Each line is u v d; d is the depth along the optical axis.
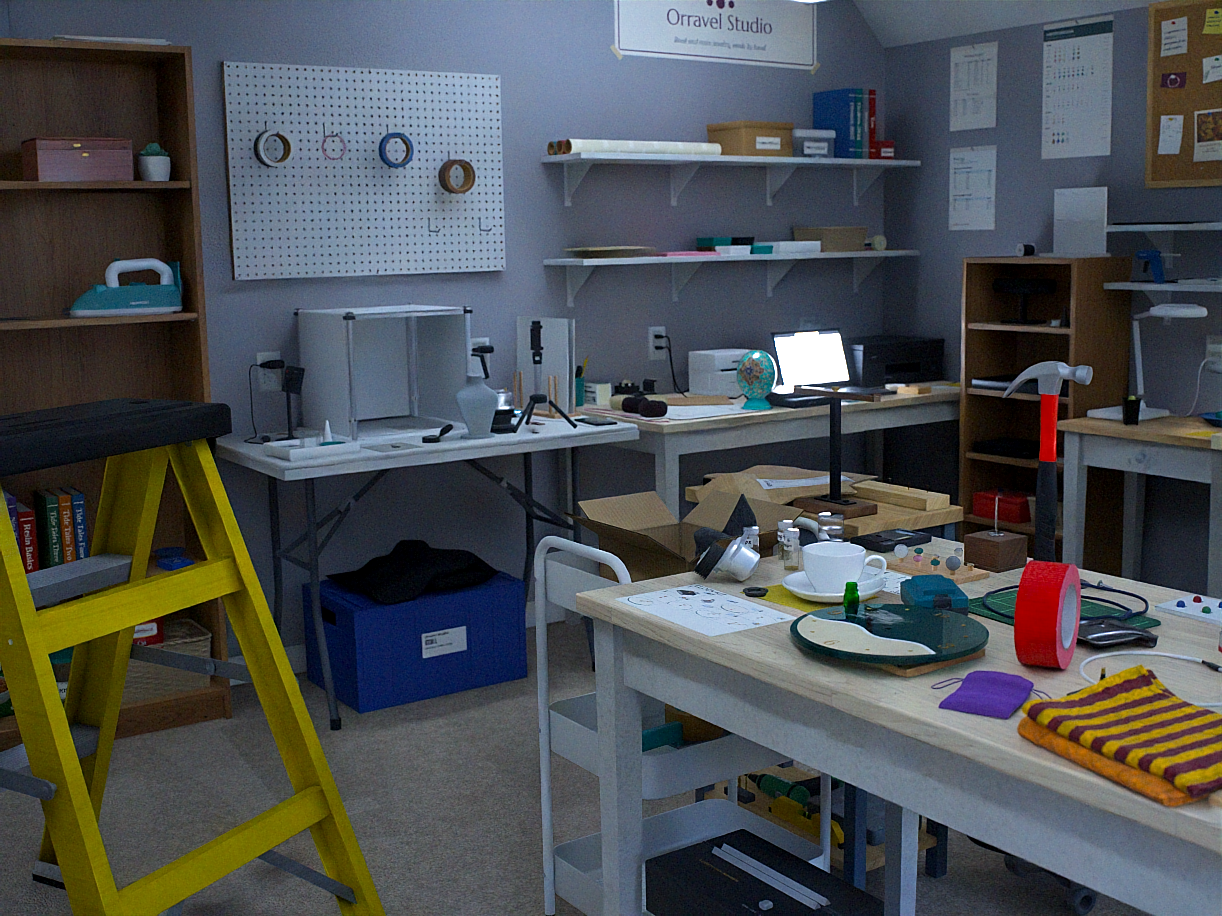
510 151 4.414
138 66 3.707
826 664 1.705
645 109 4.687
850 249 5.011
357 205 4.117
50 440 2.022
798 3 5.009
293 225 4.012
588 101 4.556
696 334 4.918
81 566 2.448
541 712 2.466
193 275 3.628
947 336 5.163
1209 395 4.288
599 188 4.619
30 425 2.065
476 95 4.296
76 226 3.665
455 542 4.463
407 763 3.449
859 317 5.357
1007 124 4.828
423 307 4.045
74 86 3.620
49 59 3.549
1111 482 4.524
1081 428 4.201
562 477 4.607
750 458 5.125
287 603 4.160
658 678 1.980
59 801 1.967
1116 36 4.426
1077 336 4.338
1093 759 1.335
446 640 3.945
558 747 2.465
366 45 4.098
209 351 3.938
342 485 4.218
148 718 3.683
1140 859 1.326
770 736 1.783
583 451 4.703
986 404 4.804
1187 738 1.341
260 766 3.441
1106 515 4.529
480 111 4.311
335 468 3.548
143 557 2.501
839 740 1.673
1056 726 1.383
